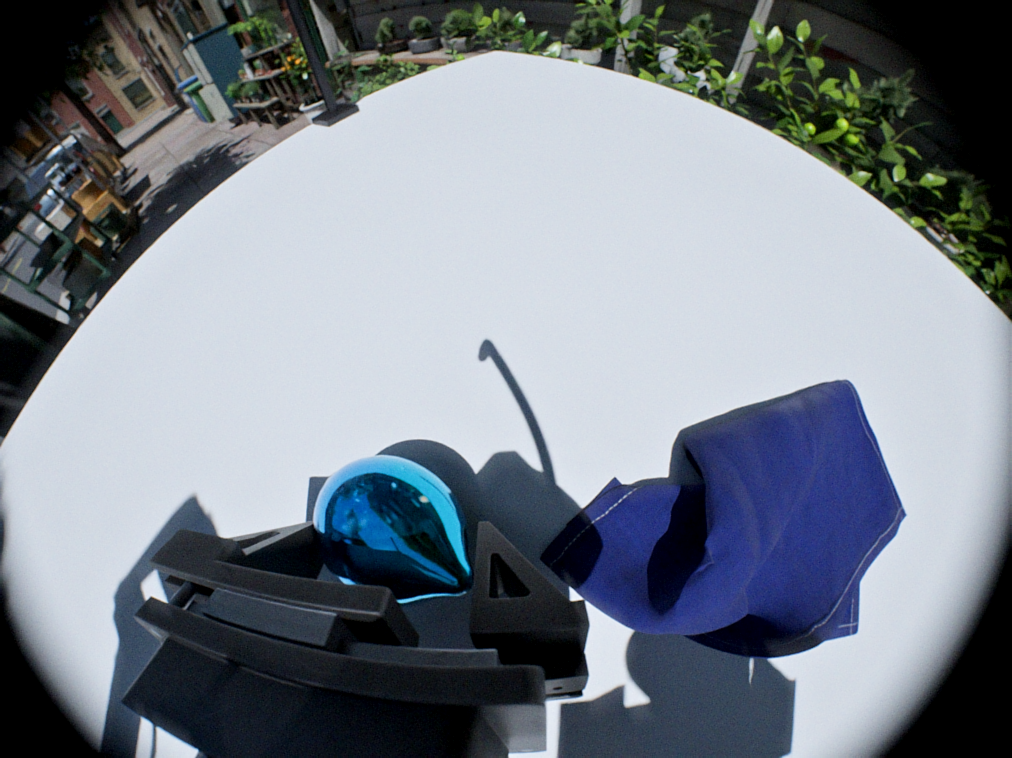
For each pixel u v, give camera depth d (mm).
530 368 169
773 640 84
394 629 55
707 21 467
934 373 142
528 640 69
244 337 194
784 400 137
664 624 84
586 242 207
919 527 100
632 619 94
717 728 82
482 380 168
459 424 159
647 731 87
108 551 127
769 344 166
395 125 324
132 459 158
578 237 210
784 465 103
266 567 79
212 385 180
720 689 91
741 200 232
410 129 313
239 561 69
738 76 389
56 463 158
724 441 119
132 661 95
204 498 146
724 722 83
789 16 391
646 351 169
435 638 116
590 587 111
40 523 131
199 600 61
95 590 113
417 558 83
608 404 158
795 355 161
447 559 86
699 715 87
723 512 91
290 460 155
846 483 120
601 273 195
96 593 112
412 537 86
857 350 159
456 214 228
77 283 1172
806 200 239
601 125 295
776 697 82
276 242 238
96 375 199
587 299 186
